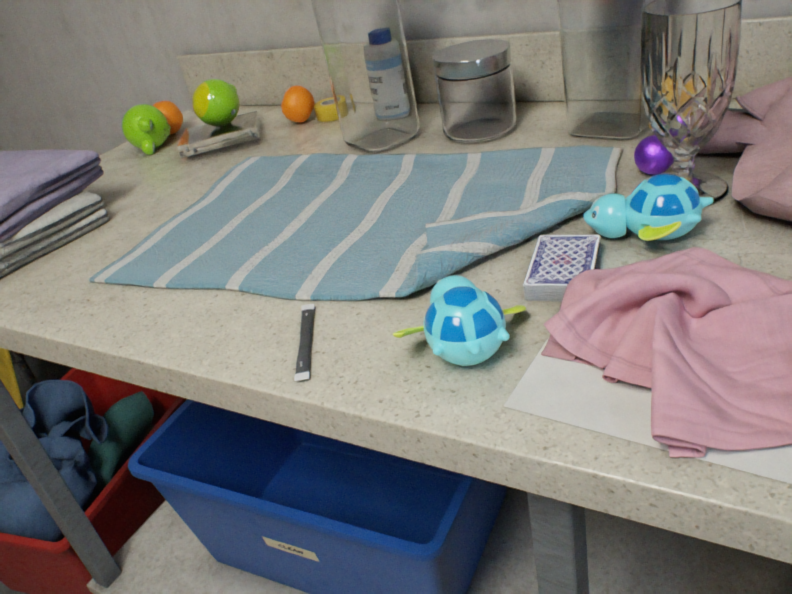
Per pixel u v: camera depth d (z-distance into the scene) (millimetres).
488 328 512
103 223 936
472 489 1025
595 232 680
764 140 711
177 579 1248
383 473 1373
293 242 773
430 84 1106
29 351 739
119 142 1588
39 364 2386
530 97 1038
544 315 579
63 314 734
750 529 395
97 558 1231
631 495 426
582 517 564
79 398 1599
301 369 567
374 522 1275
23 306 767
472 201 778
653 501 420
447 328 513
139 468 1100
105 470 1557
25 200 851
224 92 1101
